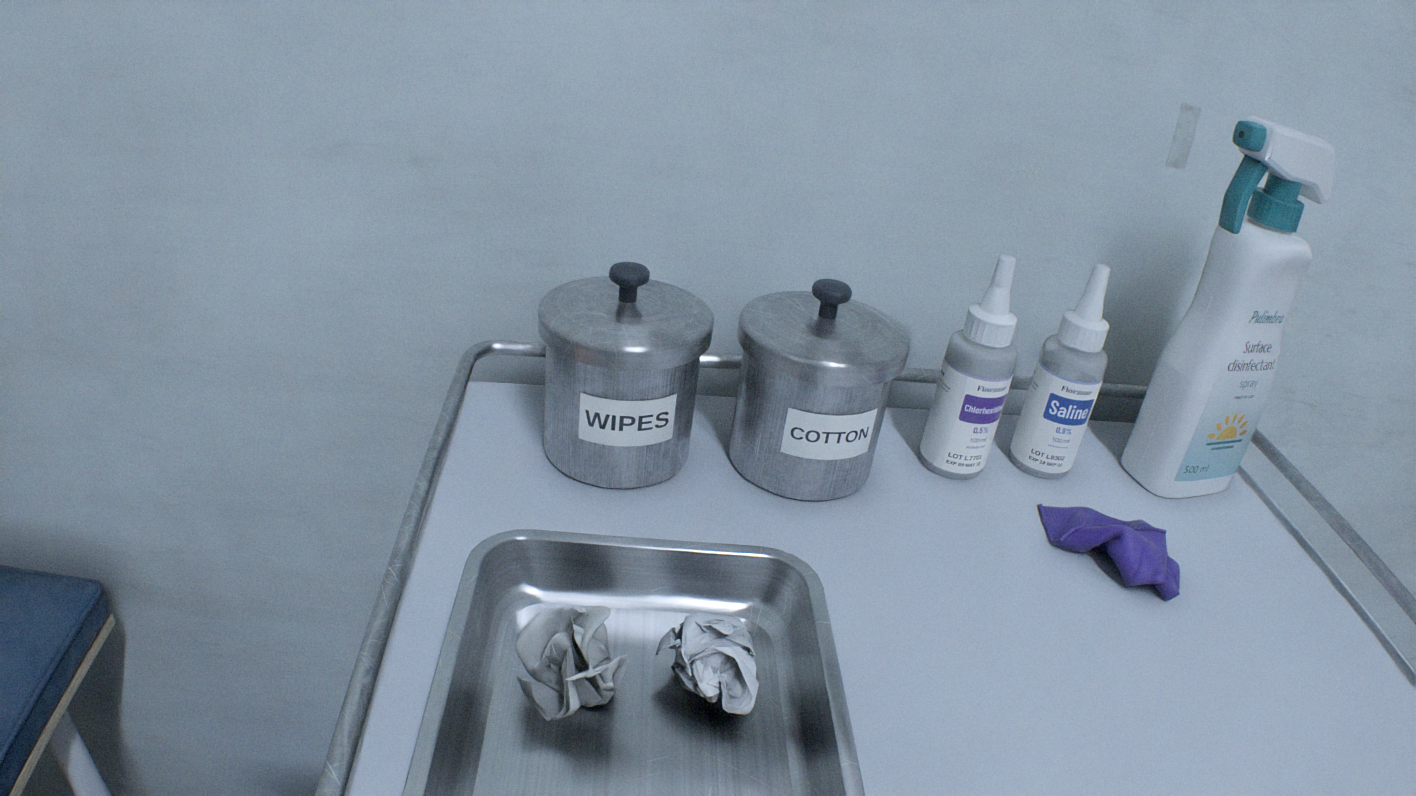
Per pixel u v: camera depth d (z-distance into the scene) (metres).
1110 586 0.445
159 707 0.793
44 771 0.862
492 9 0.491
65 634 0.609
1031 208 0.565
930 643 0.400
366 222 0.555
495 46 0.503
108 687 0.779
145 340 0.589
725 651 0.342
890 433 0.566
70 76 0.489
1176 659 0.396
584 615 0.354
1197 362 0.486
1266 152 0.420
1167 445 0.512
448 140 0.530
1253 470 0.687
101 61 0.487
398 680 0.352
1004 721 0.359
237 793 0.866
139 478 0.650
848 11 0.499
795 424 0.467
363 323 0.591
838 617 0.411
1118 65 0.515
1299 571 0.464
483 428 0.526
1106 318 0.608
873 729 0.353
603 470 0.477
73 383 0.604
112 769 0.852
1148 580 0.431
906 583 0.437
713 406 0.575
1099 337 0.490
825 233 0.571
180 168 0.528
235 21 0.483
